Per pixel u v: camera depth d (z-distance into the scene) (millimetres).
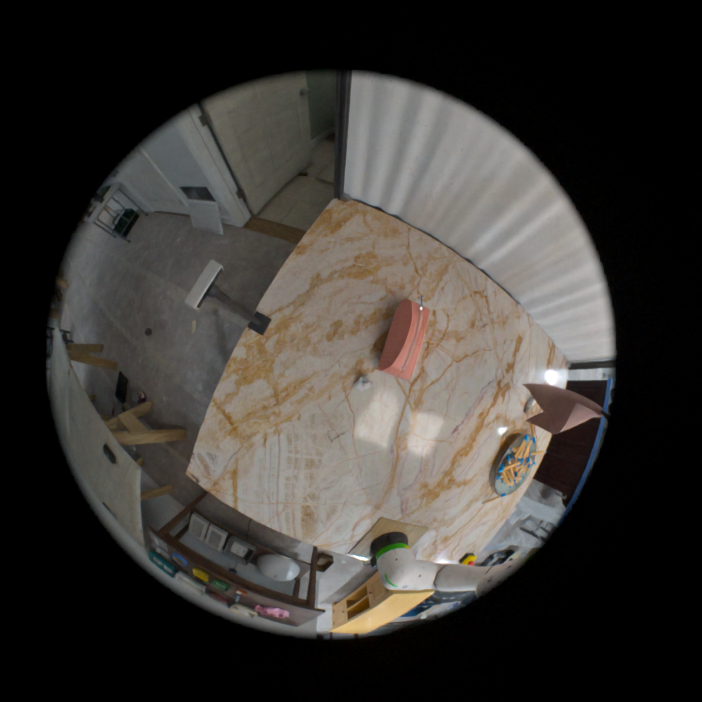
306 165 1522
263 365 657
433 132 277
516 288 622
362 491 622
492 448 628
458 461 627
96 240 1581
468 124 189
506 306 673
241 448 635
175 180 921
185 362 1408
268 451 635
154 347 1419
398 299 673
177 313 1439
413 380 652
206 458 630
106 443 617
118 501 591
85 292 1495
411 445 635
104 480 594
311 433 640
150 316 1442
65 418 618
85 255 1568
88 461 604
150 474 1321
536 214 290
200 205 1243
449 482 620
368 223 697
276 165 1220
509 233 433
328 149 1590
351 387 651
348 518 613
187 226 1513
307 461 632
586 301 328
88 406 634
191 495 1315
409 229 696
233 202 1202
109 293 1475
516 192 284
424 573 369
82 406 632
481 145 229
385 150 417
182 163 721
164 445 1352
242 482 624
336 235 692
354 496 621
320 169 1555
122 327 1438
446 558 578
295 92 613
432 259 686
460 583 263
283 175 1386
